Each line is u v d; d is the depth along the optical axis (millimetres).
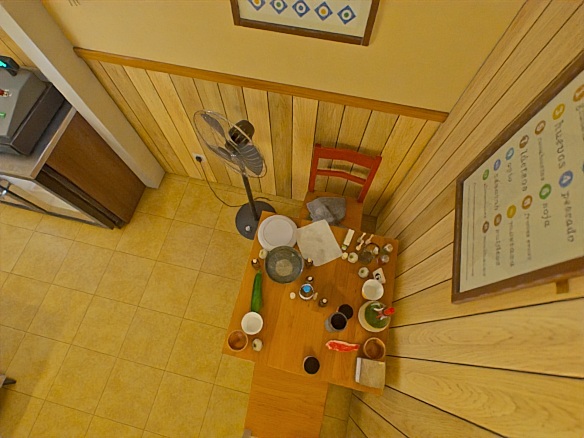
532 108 695
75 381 1962
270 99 1473
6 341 2055
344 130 1549
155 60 1418
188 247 2285
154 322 2090
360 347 1335
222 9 1112
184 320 2093
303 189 2232
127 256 2264
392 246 1421
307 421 1478
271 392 1525
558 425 488
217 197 2430
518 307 636
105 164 1974
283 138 1731
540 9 791
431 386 927
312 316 1385
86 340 2052
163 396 1925
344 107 1409
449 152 1194
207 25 1186
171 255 2263
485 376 690
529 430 541
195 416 1884
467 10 929
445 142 1261
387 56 1127
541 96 673
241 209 2376
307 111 1487
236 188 2464
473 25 963
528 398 558
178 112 1741
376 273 1421
